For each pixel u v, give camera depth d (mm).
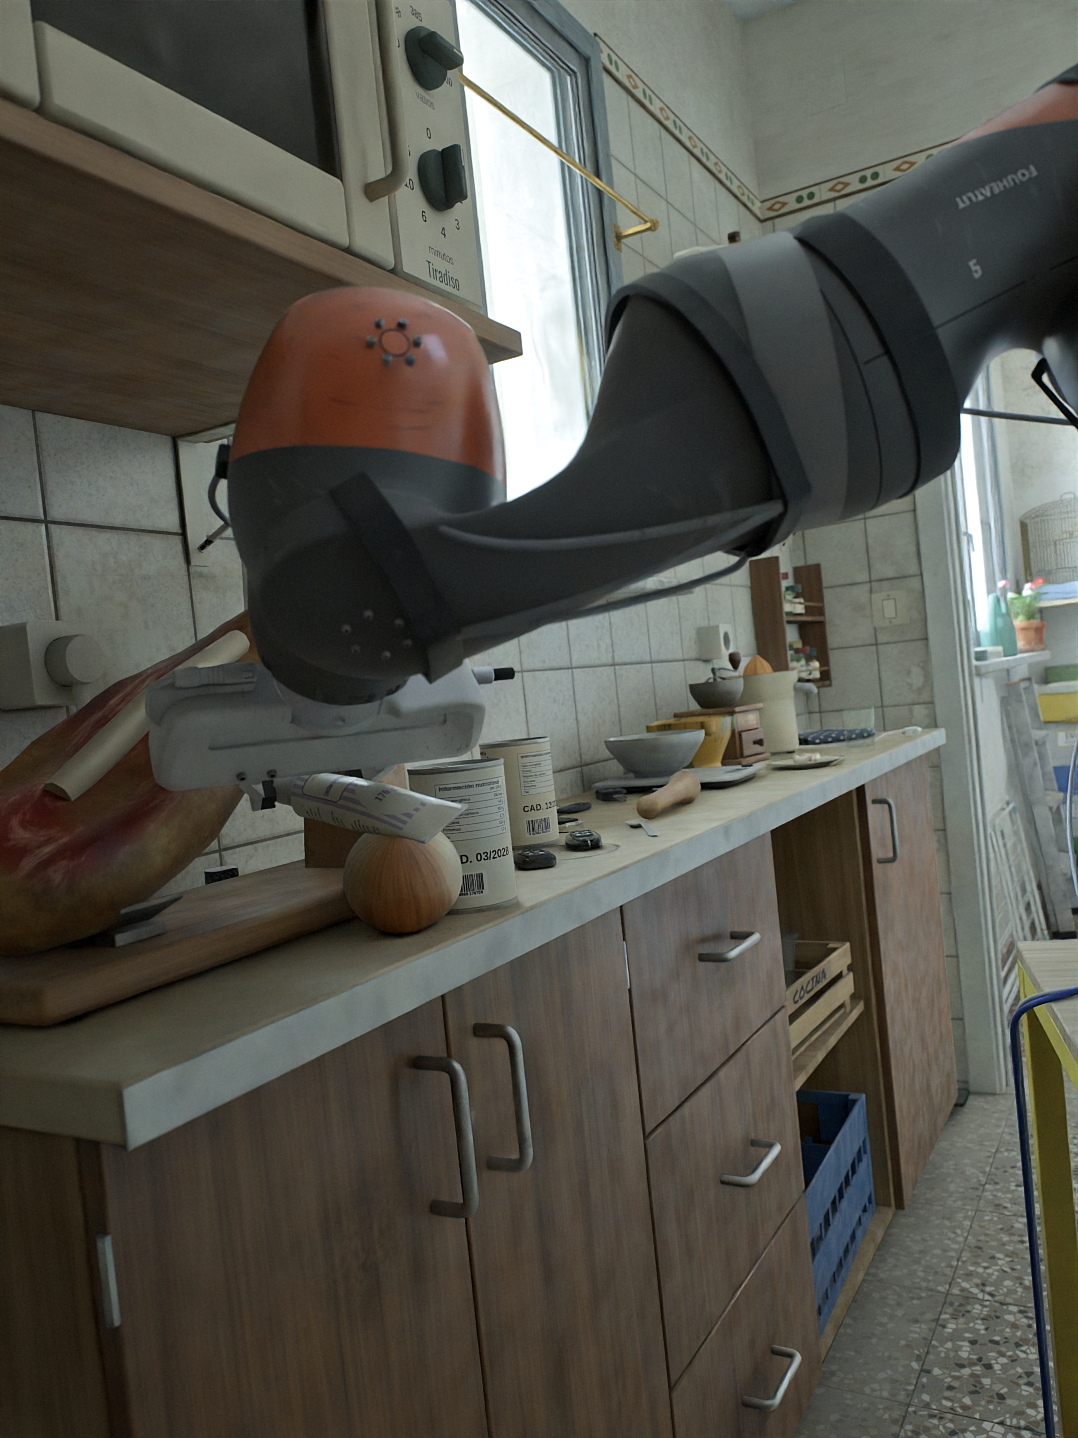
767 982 1387
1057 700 4387
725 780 1532
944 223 480
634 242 2047
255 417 493
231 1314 606
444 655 494
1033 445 4652
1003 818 3795
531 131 1566
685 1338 1104
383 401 480
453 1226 786
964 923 2617
